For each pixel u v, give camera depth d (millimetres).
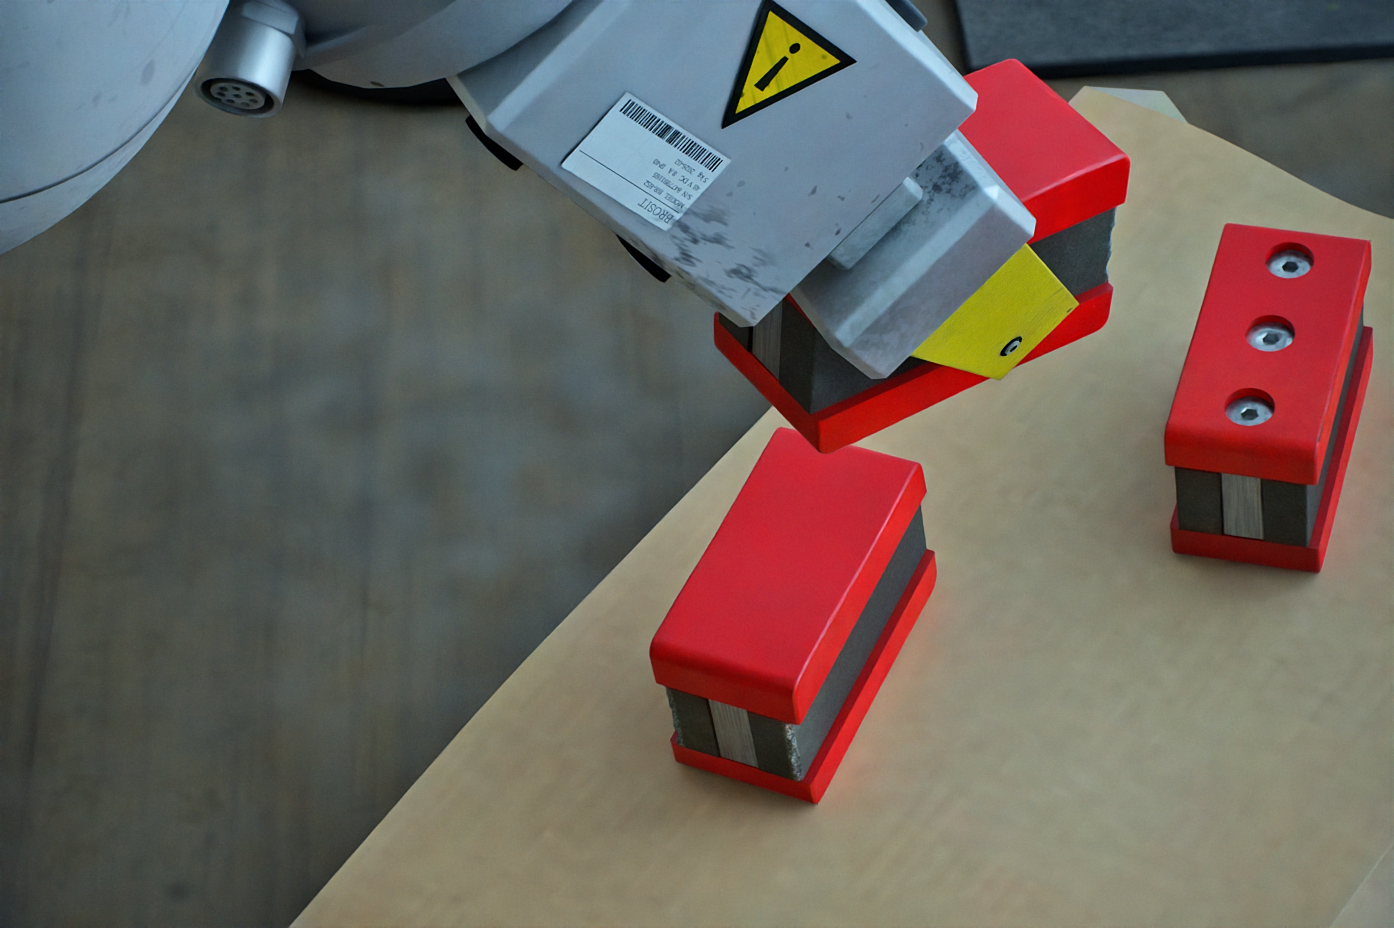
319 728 609
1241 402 566
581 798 570
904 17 408
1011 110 475
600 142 388
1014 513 597
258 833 593
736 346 478
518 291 691
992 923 543
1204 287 627
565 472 653
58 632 629
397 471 655
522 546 640
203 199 716
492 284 693
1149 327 621
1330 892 537
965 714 570
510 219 707
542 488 650
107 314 691
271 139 729
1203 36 734
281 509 649
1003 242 419
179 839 592
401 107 735
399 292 692
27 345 686
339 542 642
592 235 702
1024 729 566
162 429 666
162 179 721
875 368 423
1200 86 730
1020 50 732
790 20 389
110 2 289
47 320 691
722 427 660
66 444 664
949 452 608
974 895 547
